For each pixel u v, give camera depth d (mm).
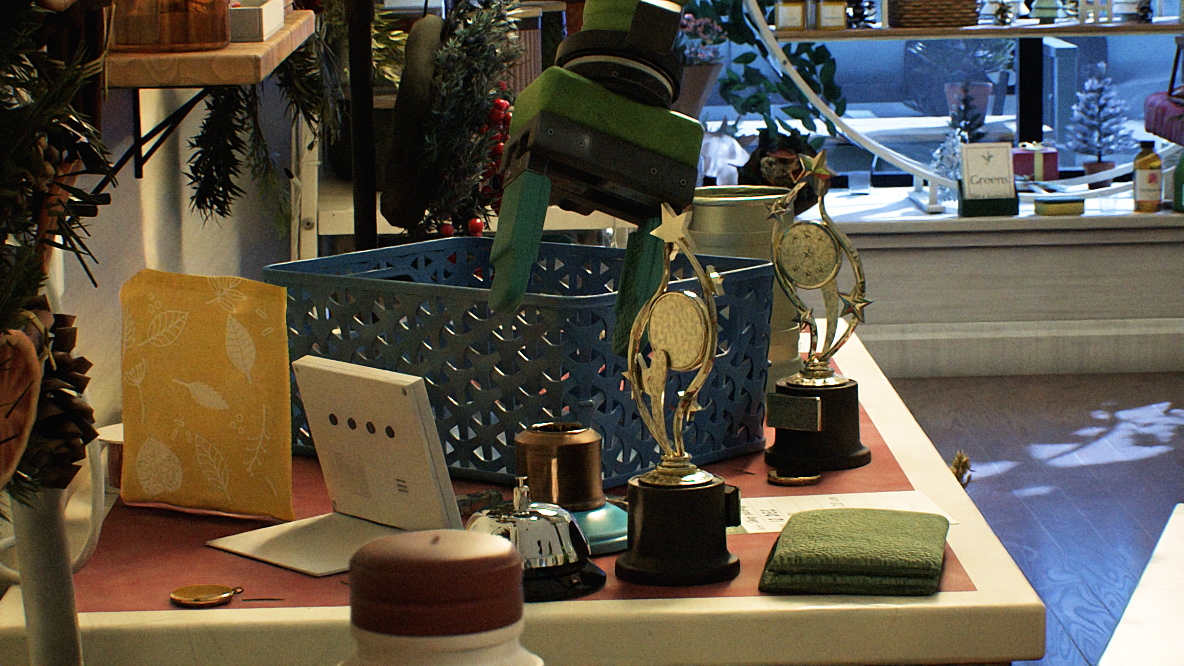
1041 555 5210
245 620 1627
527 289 2179
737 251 2217
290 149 4192
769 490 1927
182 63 2002
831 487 1932
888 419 2155
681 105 6923
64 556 1564
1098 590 4961
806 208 6974
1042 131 7560
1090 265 6947
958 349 6951
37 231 1389
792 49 11783
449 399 1974
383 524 1832
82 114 1389
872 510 1750
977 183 6965
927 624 1630
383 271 2152
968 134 7359
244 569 1742
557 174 1765
